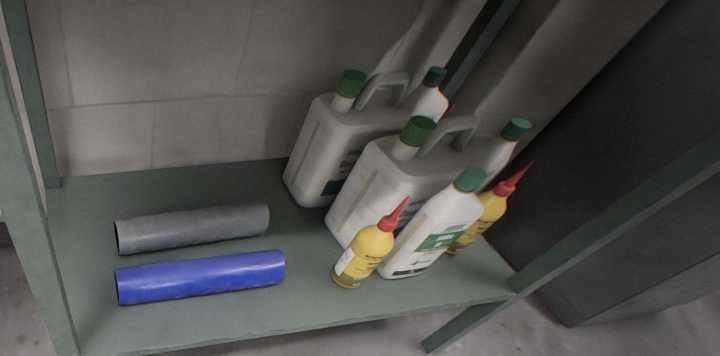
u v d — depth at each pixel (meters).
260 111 0.929
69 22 0.706
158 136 0.936
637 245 0.909
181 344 0.690
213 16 0.740
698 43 0.780
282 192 0.917
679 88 0.813
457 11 0.815
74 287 0.748
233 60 0.817
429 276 0.794
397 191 0.671
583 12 0.784
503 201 0.720
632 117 0.886
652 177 0.571
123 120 0.885
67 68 0.771
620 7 0.789
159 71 0.808
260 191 0.916
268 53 0.818
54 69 0.768
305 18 0.773
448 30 0.846
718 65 0.760
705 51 0.773
